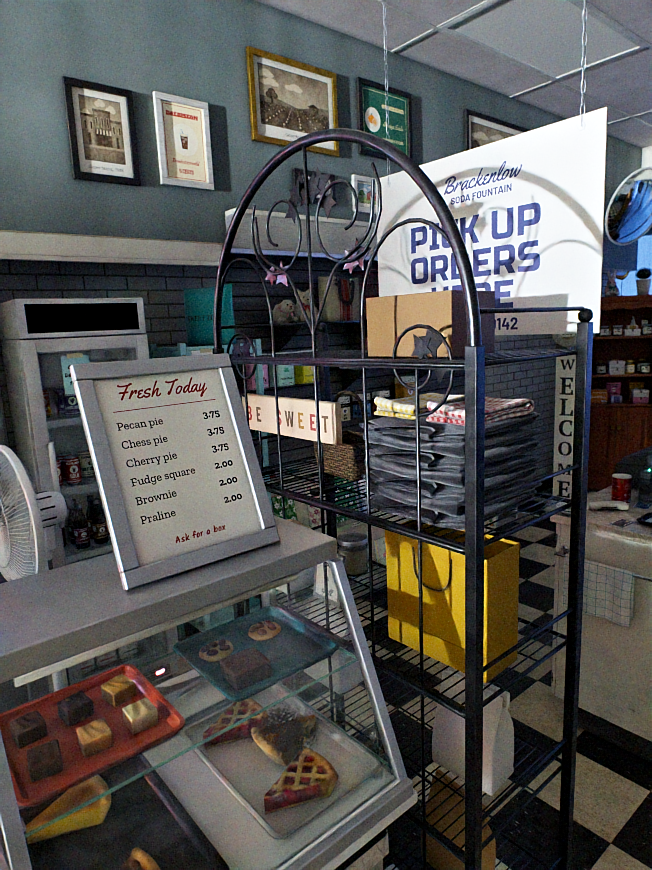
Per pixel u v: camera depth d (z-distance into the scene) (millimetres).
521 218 1306
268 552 919
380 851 1008
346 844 825
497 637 1061
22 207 2229
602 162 1155
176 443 899
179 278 2962
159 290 2905
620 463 2570
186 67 2581
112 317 2388
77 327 2303
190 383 940
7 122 2164
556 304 1275
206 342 2853
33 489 1646
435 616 1119
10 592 815
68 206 2334
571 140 1195
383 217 1621
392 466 1086
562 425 4880
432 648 1138
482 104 3926
